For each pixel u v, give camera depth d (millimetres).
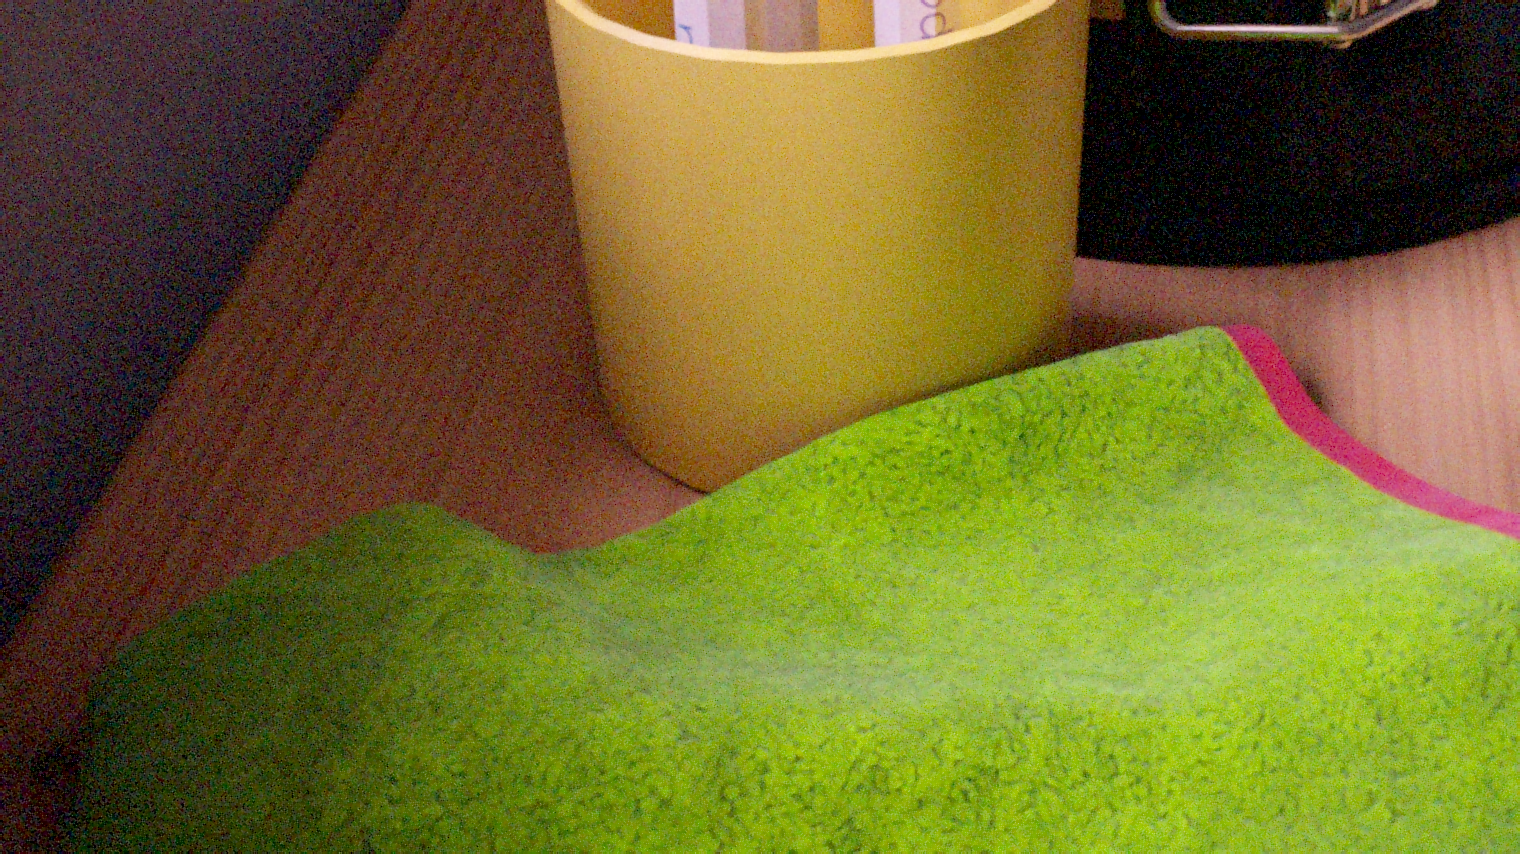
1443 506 424
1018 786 367
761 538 418
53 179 502
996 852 361
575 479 452
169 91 555
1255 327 461
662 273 429
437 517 400
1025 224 431
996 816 364
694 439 441
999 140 420
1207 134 494
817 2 482
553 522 442
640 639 384
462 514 444
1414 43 491
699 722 363
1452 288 495
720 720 364
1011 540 421
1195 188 499
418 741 358
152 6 546
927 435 428
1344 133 494
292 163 629
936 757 366
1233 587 408
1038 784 367
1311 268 503
